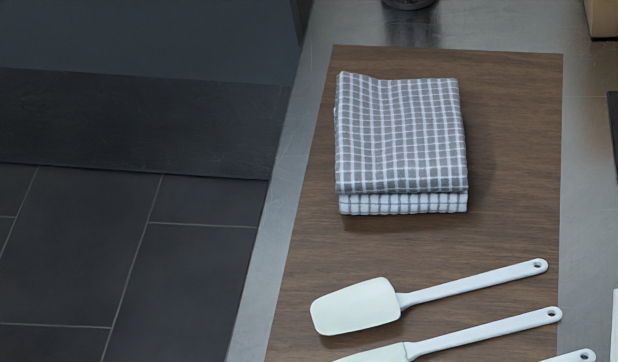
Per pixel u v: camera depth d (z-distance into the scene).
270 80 2.144
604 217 1.144
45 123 2.297
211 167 2.372
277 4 1.984
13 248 2.275
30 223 2.318
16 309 2.179
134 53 2.112
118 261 2.258
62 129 2.308
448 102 1.153
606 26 1.304
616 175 1.178
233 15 2.014
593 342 1.046
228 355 1.030
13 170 2.411
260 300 1.070
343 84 1.147
